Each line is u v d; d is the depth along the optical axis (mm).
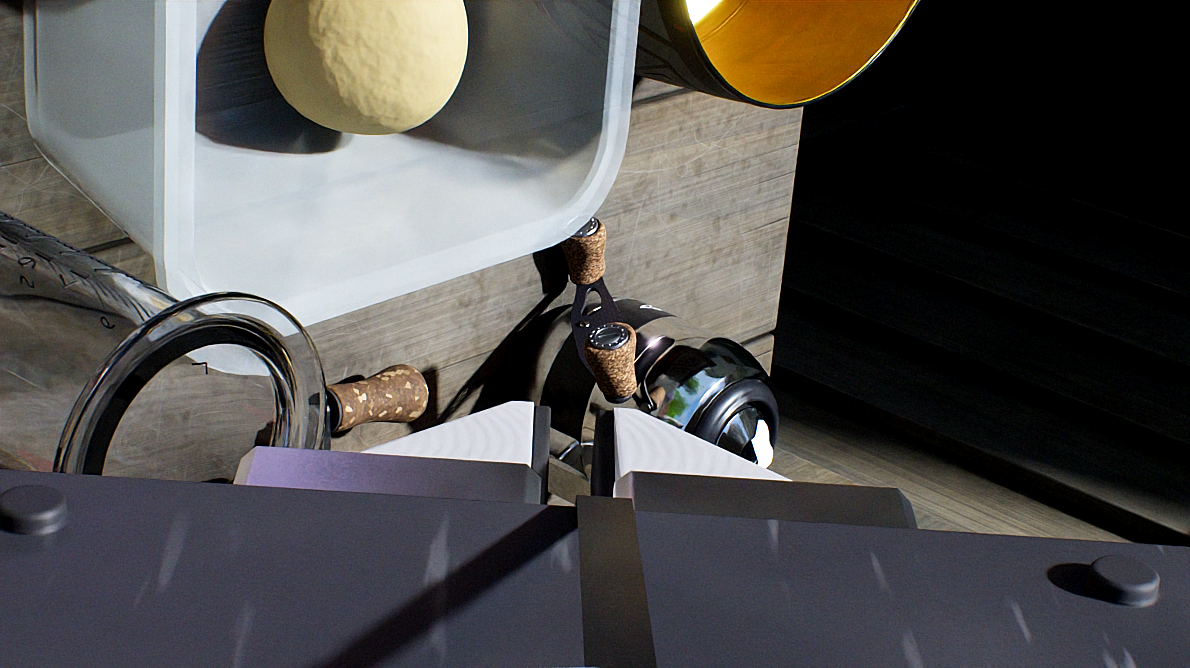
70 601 181
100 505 196
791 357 1295
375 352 716
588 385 745
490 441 239
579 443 749
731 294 859
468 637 181
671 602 188
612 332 708
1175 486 1195
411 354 730
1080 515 1164
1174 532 1132
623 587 174
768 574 194
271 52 612
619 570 179
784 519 213
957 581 195
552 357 756
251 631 179
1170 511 1156
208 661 175
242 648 177
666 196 807
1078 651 186
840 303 1373
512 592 188
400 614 183
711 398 731
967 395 1284
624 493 217
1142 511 1149
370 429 727
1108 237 1546
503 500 212
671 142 799
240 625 180
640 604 170
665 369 734
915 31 2011
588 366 733
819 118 1638
